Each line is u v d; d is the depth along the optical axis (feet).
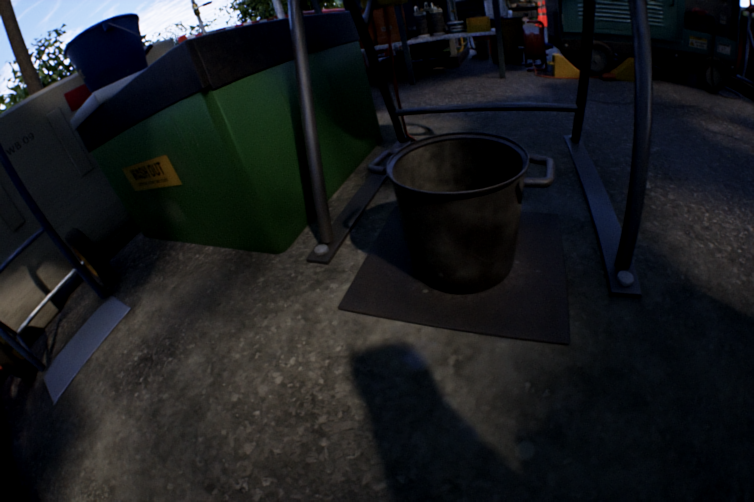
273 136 2.160
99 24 1.819
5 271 2.127
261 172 2.097
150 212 2.965
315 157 2.025
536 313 1.439
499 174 1.700
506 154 1.568
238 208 2.215
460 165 1.845
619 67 4.617
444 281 1.636
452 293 1.676
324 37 2.529
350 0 2.203
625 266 1.389
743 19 7.388
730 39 2.782
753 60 3.030
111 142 2.377
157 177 2.396
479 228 1.343
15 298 2.164
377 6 2.478
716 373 0.830
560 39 4.968
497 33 5.131
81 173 3.050
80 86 2.817
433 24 5.689
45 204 2.641
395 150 1.770
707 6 2.755
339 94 2.905
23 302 2.251
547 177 1.185
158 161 2.224
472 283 1.586
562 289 1.500
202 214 2.497
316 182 2.094
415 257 1.714
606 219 1.788
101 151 2.588
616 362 1.112
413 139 3.635
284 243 2.408
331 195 2.967
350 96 3.102
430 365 1.406
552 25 5.551
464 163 1.828
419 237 1.537
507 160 1.581
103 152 2.581
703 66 3.450
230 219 2.361
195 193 2.324
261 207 2.162
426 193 1.275
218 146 1.845
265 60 1.942
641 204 1.244
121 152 2.413
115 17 1.915
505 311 1.505
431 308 1.649
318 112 2.628
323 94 2.661
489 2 21.611
